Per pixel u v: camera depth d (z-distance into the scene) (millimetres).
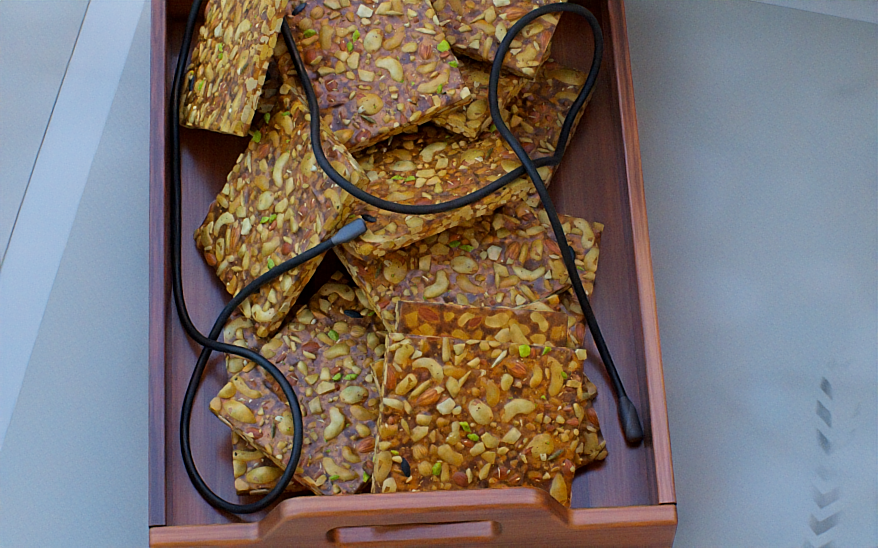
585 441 1663
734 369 1718
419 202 1662
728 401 1707
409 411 1601
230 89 1707
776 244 1766
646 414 1660
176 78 1797
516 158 1689
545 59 1776
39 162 1799
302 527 1576
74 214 1778
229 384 1654
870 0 1869
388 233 1640
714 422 1699
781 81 1832
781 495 1673
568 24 1843
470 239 1689
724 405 1705
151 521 1602
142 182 1789
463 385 1612
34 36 1849
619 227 1761
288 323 1680
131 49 1844
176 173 1769
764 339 1730
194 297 1733
